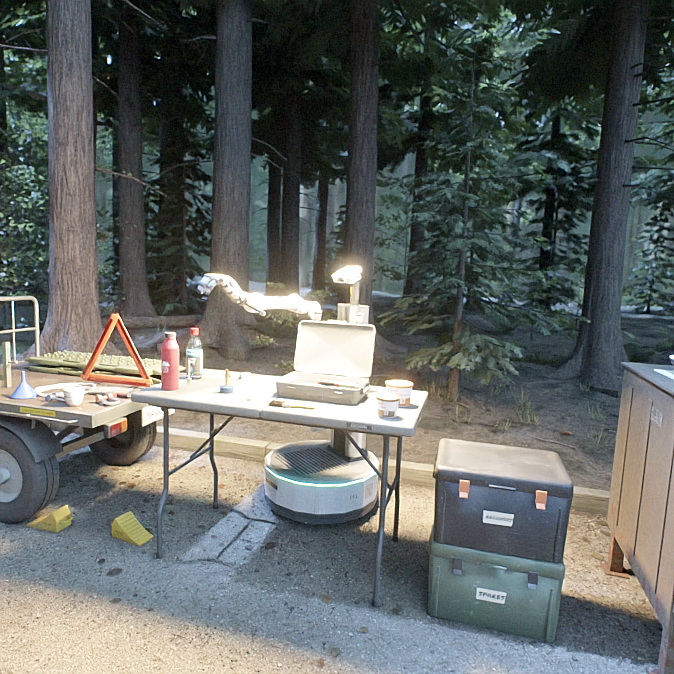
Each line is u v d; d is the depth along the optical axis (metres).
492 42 4.493
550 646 1.775
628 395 2.107
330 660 1.669
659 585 1.656
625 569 2.266
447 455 1.958
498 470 1.826
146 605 1.901
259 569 2.160
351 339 2.334
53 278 5.632
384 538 2.457
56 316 5.652
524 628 1.813
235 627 1.804
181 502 2.744
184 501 2.757
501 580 1.812
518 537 1.785
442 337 5.322
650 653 1.762
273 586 2.048
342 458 2.780
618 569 2.236
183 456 3.411
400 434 1.810
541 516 1.754
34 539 2.319
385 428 1.822
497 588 1.820
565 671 1.664
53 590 1.966
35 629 1.754
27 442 2.335
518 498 1.766
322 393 2.085
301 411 1.936
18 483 2.430
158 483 2.971
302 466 2.638
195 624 1.806
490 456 1.967
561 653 1.744
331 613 1.900
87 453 3.393
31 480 2.353
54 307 5.651
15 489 2.441
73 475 3.033
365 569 2.192
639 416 1.969
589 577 2.203
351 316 2.555
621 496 2.114
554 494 1.729
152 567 2.142
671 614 1.562
